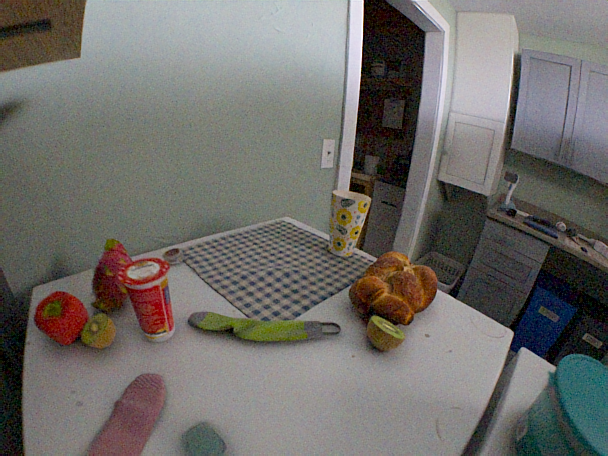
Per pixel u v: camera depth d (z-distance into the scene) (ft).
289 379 1.063
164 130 2.044
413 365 1.104
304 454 0.779
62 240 1.886
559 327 3.794
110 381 0.986
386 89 7.170
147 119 1.916
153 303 1.090
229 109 2.298
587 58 2.313
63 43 0.720
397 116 7.075
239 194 2.791
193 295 1.552
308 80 2.636
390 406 0.928
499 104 4.043
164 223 2.422
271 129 2.664
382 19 5.848
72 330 1.075
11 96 1.183
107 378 0.997
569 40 2.455
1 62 0.640
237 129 2.443
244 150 2.594
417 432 0.815
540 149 3.730
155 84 1.814
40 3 0.375
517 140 4.107
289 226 2.505
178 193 2.381
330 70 2.735
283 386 1.032
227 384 1.032
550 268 4.759
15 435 1.193
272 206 3.134
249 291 1.599
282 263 1.900
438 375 1.039
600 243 3.182
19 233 1.626
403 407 0.918
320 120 2.993
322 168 3.360
